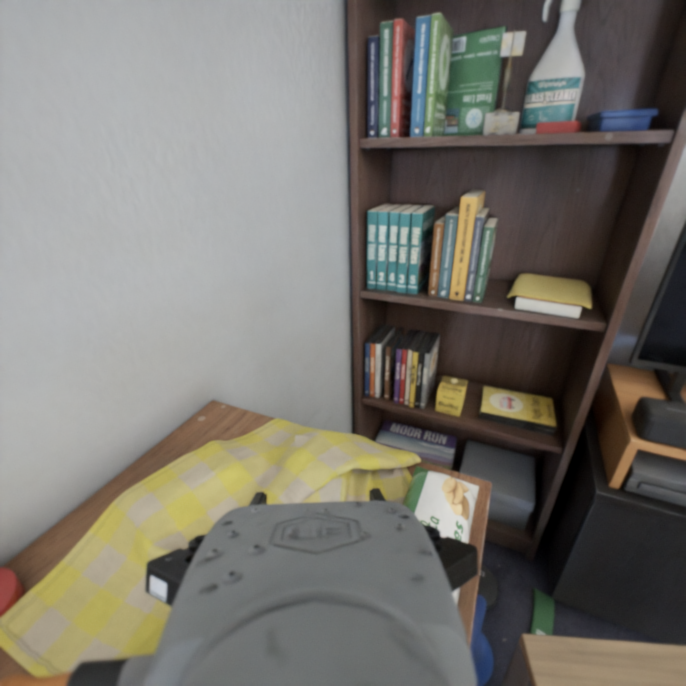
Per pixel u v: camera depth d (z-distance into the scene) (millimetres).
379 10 778
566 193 878
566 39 717
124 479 427
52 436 364
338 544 143
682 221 831
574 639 427
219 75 468
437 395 1051
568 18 707
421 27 695
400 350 1019
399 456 430
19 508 349
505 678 481
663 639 866
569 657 412
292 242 688
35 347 337
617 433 777
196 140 454
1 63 282
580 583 894
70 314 359
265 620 87
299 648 75
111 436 422
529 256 972
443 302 890
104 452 418
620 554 810
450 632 103
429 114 750
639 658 410
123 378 423
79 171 343
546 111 771
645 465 739
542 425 976
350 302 998
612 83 763
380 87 768
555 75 740
